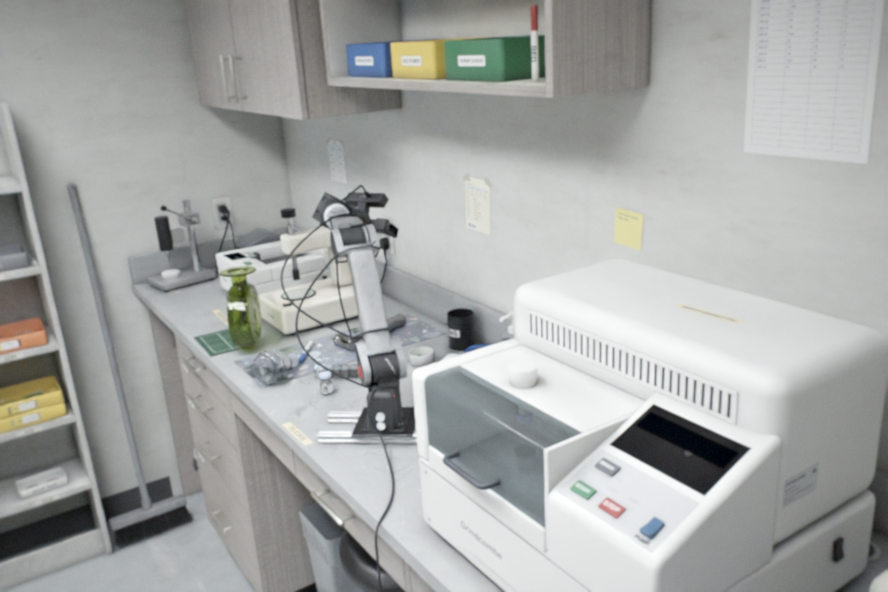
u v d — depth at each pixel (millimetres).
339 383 1953
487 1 1817
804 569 1063
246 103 2435
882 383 1056
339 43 2063
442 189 2187
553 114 1738
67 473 2813
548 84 1374
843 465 1052
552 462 1011
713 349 1025
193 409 2618
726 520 927
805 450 988
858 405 1034
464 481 1199
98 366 2890
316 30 2072
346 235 1694
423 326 2286
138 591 2644
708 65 1375
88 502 2986
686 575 909
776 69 1269
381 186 2481
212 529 2954
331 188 2797
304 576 2451
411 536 1347
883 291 1205
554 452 1009
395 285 2506
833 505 1068
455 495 1233
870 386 1040
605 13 1390
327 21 2031
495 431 1352
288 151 3051
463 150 2059
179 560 2789
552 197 1804
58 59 2582
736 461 944
